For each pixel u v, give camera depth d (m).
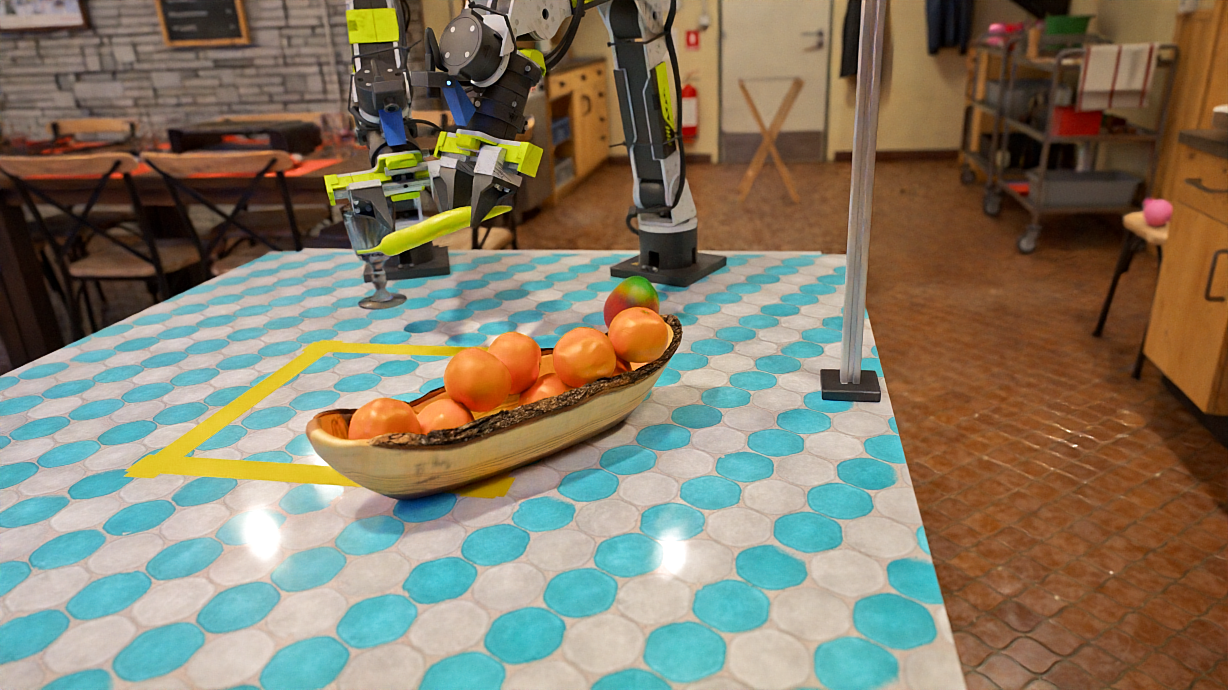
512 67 0.932
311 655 0.556
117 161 2.632
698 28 6.772
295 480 0.775
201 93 5.055
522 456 0.752
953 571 1.857
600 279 1.334
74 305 2.971
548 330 1.123
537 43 6.653
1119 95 3.829
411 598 0.606
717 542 0.652
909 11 6.414
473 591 0.610
